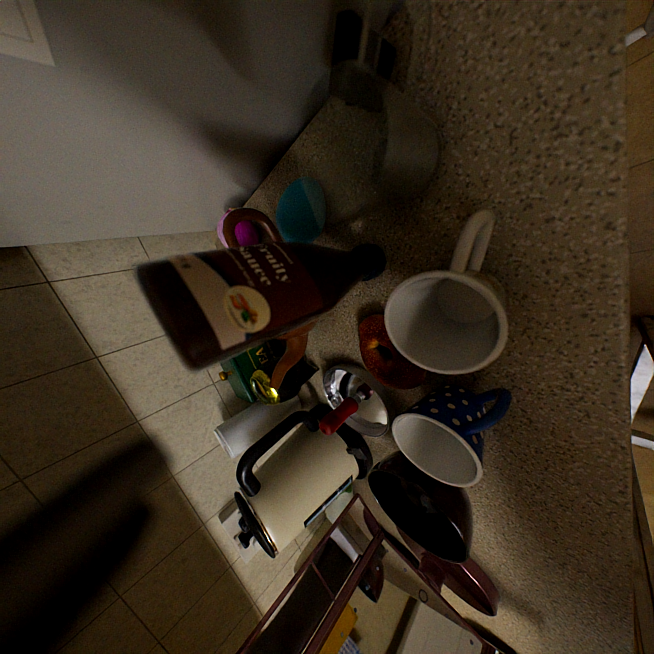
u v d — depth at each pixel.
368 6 0.169
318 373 0.450
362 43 0.151
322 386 0.460
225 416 0.547
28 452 0.354
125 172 0.256
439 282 0.200
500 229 0.172
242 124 0.241
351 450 0.401
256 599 0.577
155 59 0.160
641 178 0.612
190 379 0.502
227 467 0.545
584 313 0.159
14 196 0.240
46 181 0.234
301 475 0.373
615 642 0.243
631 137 0.598
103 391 0.411
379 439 0.396
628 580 0.209
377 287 0.270
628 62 0.561
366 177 0.226
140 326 0.450
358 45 0.150
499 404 0.173
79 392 0.392
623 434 0.170
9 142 0.184
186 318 0.116
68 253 0.390
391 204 0.220
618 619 0.231
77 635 0.378
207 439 0.519
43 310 0.370
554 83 0.130
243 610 0.555
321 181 0.265
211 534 0.516
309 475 0.375
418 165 0.192
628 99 0.580
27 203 0.255
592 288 0.151
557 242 0.154
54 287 0.378
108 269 0.423
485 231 0.154
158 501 0.456
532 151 0.145
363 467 0.449
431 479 0.237
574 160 0.136
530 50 0.131
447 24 0.149
